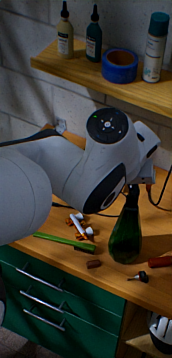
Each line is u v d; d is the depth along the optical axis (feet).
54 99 5.070
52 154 2.466
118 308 4.458
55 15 4.284
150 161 2.974
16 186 1.662
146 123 4.744
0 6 4.483
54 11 4.257
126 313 4.611
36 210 1.780
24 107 5.375
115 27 4.101
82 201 2.460
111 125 2.345
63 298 4.846
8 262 4.798
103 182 2.436
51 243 4.342
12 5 4.413
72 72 3.969
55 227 4.460
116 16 4.019
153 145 2.808
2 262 4.863
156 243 4.449
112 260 4.286
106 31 4.170
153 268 4.271
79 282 4.422
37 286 4.915
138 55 4.205
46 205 1.851
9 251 4.600
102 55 3.948
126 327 5.131
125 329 5.121
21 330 6.171
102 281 4.139
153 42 3.727
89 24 4.195
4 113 5.608
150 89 3.983
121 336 5.041
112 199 2.603
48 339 5.963
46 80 4.919
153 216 4.652
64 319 5.213
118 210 4.660
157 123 4.681
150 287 4.145
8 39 4.739
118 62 4.114
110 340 5.105
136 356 6.281
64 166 2.448
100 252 4.328
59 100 5.048
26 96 5.228
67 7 4.167
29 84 5.071
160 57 3.843
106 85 3.907
